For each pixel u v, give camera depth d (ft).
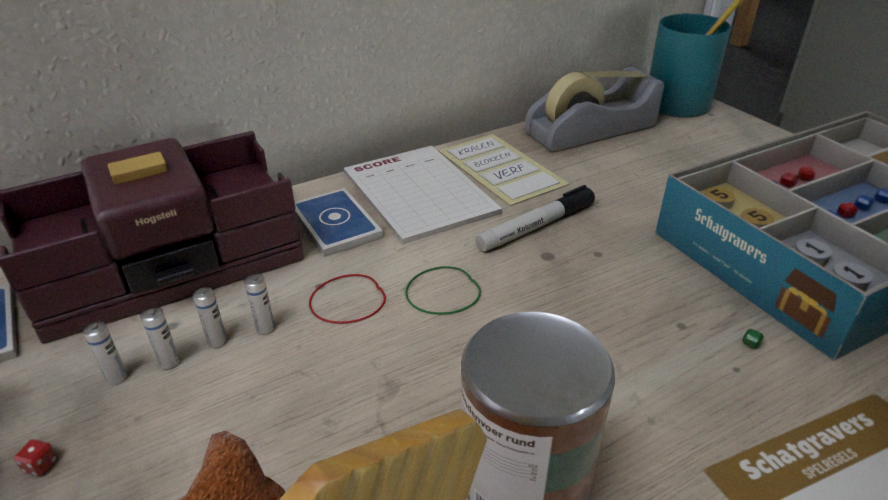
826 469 1.289
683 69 2.473
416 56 2.285
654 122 2.503
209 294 1.506
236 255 1.749
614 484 1.272
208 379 1.510
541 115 2.439
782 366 1.513
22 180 1.863
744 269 1.683
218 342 1.581
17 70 1.716
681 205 1.819
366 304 1.713
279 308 1.706
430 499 0.699
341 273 1.820
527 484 1.047
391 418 1.411
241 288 1.774
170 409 1.441
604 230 1.967
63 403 1.459
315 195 2.156
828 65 6.925
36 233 1.701
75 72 1.786
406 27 2.207
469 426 0.698
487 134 2.494
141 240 1.593
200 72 1.950
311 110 2.194
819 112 7.170
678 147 2.385
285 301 1.728
